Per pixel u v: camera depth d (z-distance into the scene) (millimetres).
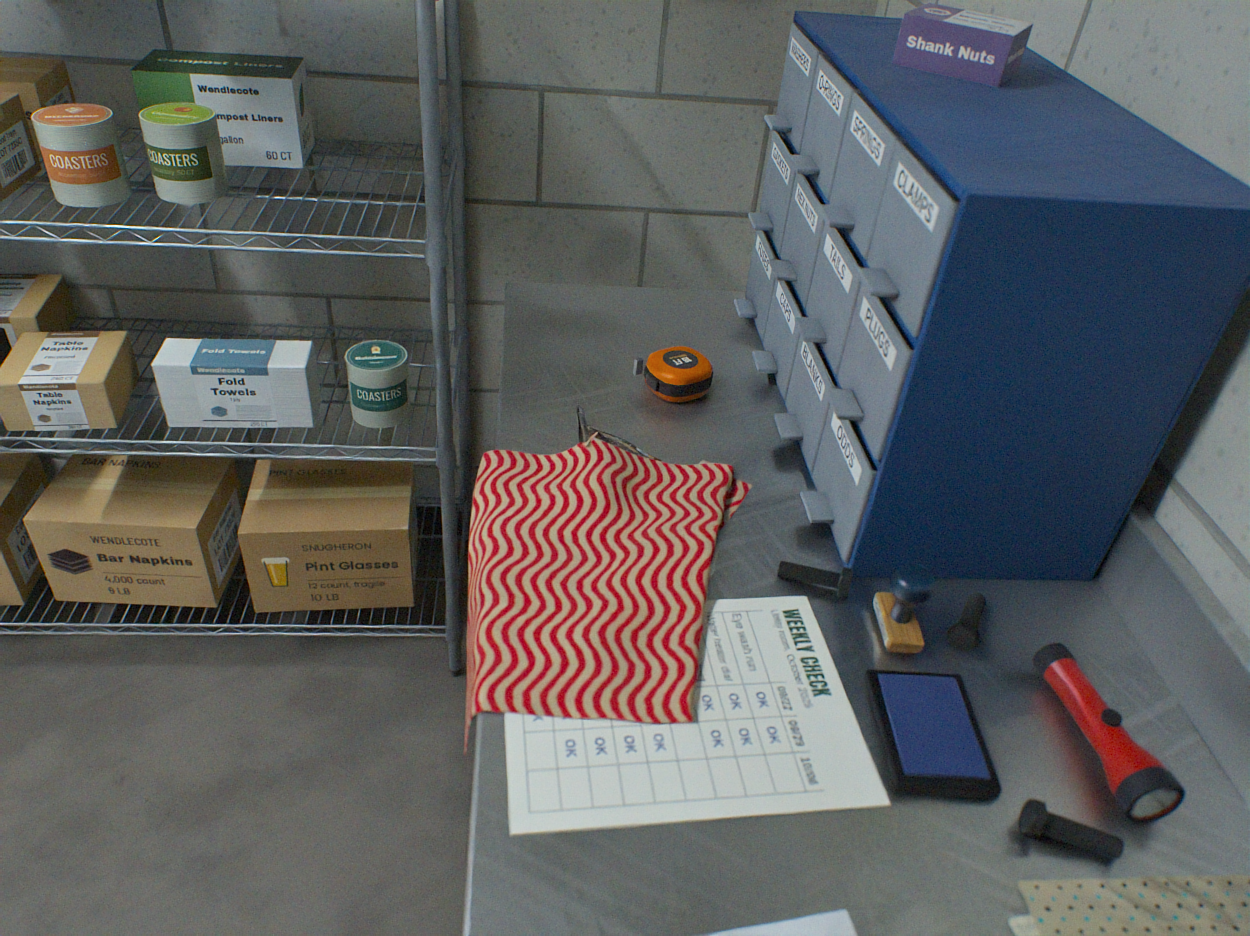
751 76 1615
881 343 779
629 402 1066
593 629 775
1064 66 1001
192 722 1755
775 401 1092
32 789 1624
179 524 1676
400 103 1607
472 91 1602
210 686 1823
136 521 1673
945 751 698
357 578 1773
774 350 1121
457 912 1510
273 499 1748
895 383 749
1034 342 716
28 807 1597
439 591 2071
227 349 1505
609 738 700
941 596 852
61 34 1510
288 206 1705
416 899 1522
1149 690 782
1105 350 725
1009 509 821
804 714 732
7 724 1722
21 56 1526
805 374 993
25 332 1557
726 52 1588
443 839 1608
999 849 654
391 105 1608
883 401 774
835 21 1045
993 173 676
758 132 1675
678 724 715
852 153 860
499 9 1526
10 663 1830
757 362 1110
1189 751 734
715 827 651
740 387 1110
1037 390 744
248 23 1516
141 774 1662
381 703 1822
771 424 1053
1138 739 740
